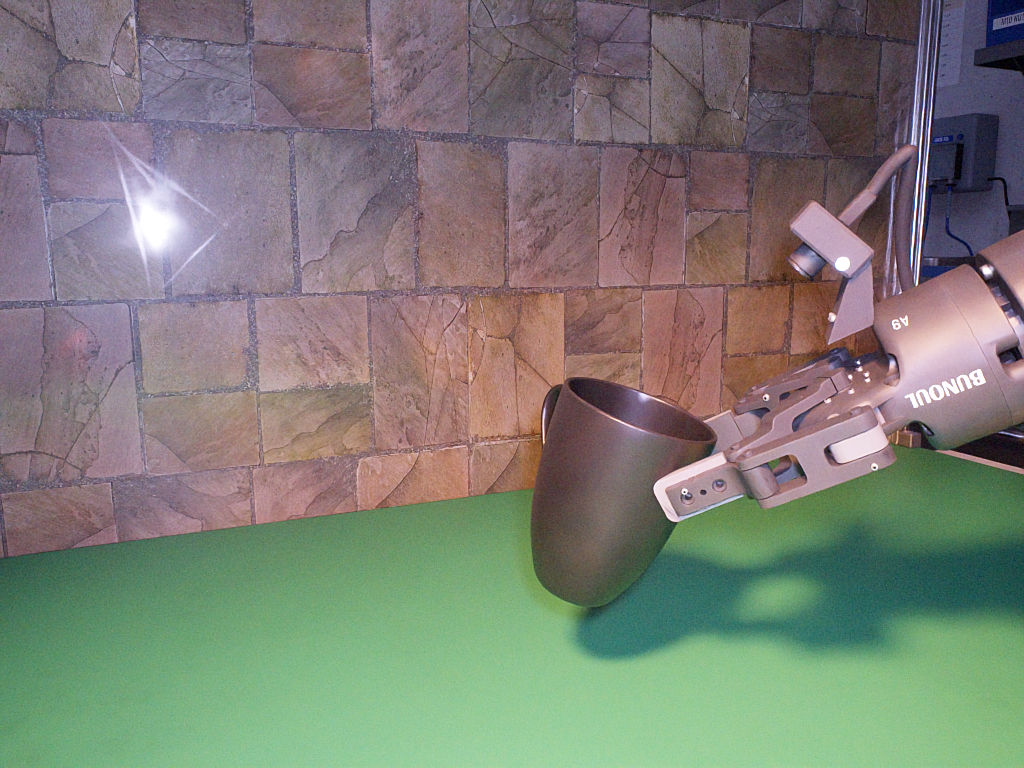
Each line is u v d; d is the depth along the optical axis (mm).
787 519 767
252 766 407
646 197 868
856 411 337
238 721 445
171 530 728
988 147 2207
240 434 739
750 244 931
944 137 2257
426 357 798
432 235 782
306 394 757
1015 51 1902
